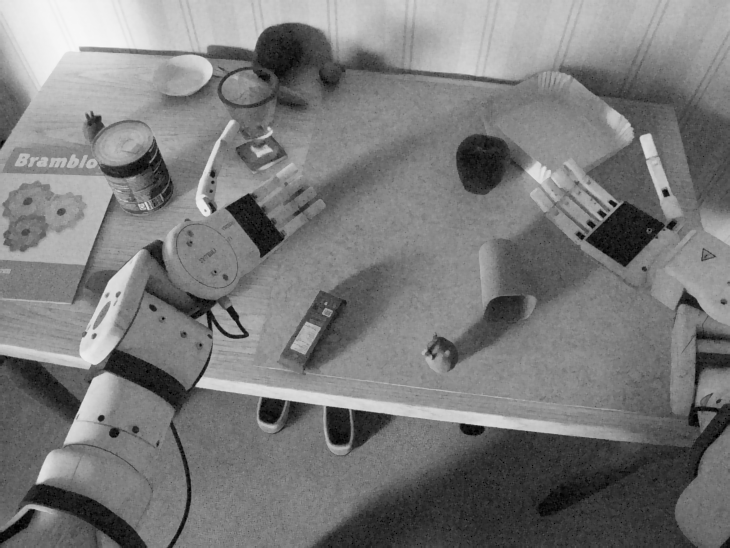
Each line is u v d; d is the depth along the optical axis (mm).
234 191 878
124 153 773
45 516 405
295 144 931
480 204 864
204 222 575
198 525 1310
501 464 1390
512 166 905
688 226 846
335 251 817
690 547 1275
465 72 1031
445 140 935
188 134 945
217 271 557
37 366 994
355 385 712
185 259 534
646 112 978
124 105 985
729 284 547
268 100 785
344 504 1340
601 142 935
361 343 741
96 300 738
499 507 1335
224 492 1352
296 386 711
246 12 984
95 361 486
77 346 738
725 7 843
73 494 406
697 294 559
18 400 1466
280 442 1419
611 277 795
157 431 475
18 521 421
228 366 725
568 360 728
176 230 544
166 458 1394
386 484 1365
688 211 862
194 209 860
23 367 958
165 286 536
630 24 899
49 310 766
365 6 946
